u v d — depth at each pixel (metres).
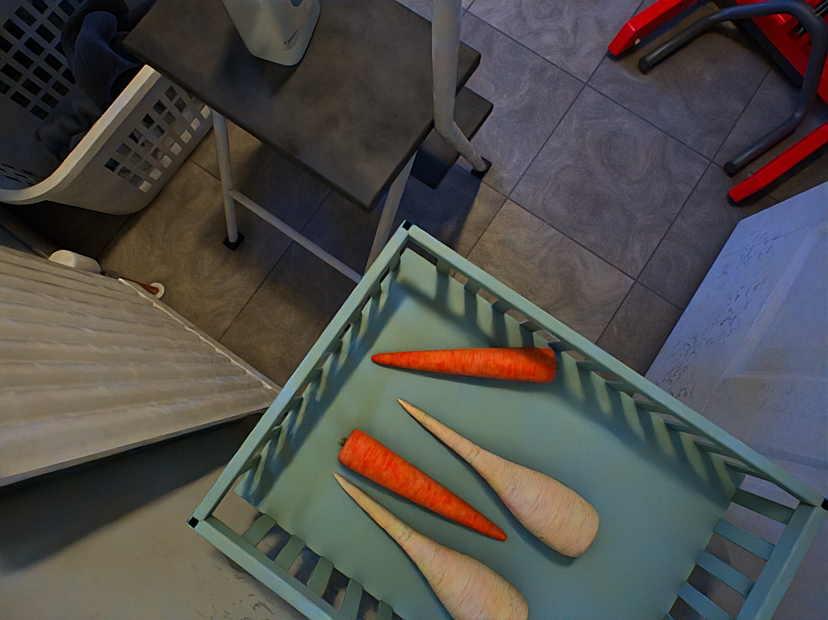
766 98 1.011
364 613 0.456
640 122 1.004
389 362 0.410
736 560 0.479
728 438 0.327
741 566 0.469
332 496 0.403
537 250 0.963
